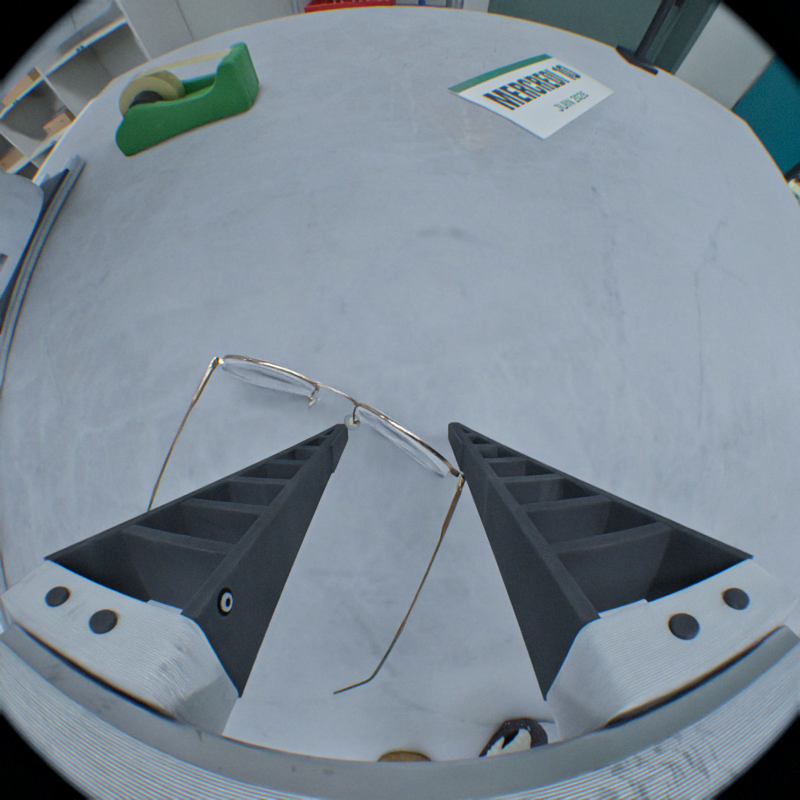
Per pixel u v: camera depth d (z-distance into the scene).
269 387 0.155
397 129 0.191
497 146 0.189
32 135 0.671
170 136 0.197
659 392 0.159
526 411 0.157
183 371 0.159
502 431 0.155
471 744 0.122
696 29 0.427
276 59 0.222
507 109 0.197
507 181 0.183
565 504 0.061
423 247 0.172
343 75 0.209
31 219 0.152
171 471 0.150
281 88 0.207
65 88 0.521
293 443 0.153
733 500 0.146
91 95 0.694
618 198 0.184
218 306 0.166
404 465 0.152
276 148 0.189
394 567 0.144
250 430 0.154
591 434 0.155
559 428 0.155
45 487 0.145
